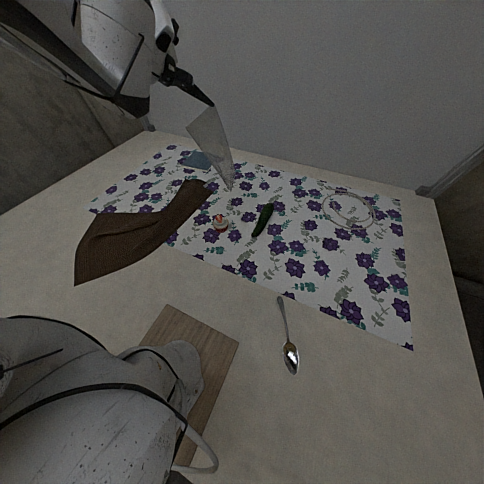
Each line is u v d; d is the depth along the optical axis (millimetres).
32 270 620
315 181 897
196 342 476
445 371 447
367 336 493
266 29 644
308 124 823
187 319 510
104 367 163
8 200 1264
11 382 128
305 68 680
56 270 619
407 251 653
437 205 1019
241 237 695
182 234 706
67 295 568
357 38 574
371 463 361
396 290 567
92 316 530
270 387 431
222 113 955
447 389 426
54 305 550
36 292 574
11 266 630
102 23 232
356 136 781
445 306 538
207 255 649
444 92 584
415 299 551
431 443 376
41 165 1360
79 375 148
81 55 189
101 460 113
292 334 498
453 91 575
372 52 583
